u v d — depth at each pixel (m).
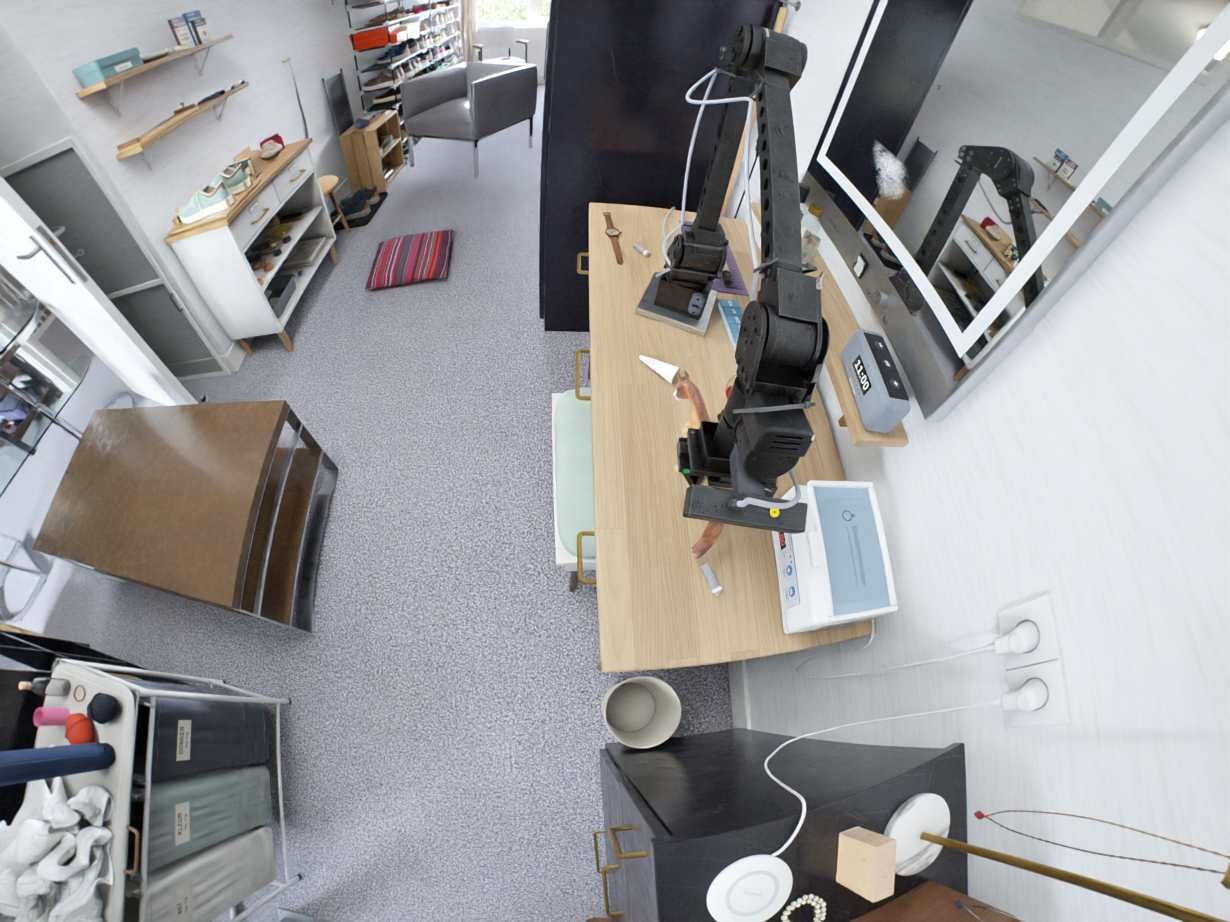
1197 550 0.144
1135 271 0.186
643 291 0.887
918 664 0.477
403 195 2.287
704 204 0.626
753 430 0.396
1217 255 0.113
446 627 1.206
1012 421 0.376
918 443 0.558
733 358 0.827
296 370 1.561
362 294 1.809
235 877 0.472
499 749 1.053
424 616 1.210
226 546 0.782
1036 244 0.274
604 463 0.686
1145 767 0.142
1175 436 0.168
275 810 0.776
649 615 0.584
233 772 0.638
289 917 0.589
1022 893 0.197
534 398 1.628
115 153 0.547
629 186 1.215
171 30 0.517
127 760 0.338
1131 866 0.117
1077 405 0.278
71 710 0.330
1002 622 0.359
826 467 0.737
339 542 1.268
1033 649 0.309
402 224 2.115
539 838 0.927
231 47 0.799
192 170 0.895
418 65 2.135
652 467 0.693
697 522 0.658
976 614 0.413
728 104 0.476
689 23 0.717
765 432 0.375
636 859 0.444
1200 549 0.142
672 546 0.636
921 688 0.488
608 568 0.609
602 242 0.960
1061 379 0.297
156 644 0.905
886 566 0.538
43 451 1.068
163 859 0.328
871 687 0.608
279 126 1.327
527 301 1.871
